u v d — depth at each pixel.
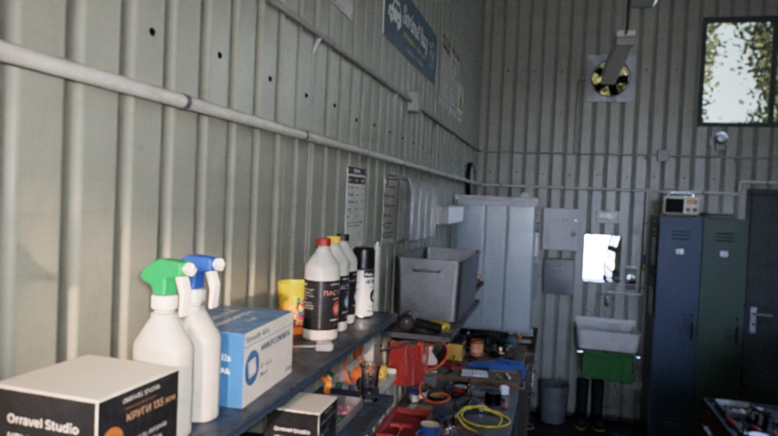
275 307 1.616
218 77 1.292
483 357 3.894
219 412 0.976
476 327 4.994
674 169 5.256
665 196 4.912
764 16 5.081
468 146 4.995
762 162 5.088
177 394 0.826
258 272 1.512
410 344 2.753
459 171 4.598
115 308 1.037
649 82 5.295
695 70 5.203
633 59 5.312
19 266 0.831
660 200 5.299
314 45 1.790
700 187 5.208
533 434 5.025
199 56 1.223
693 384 4.806
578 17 5.431
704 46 5.197
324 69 1.869
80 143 0.929
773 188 5.071
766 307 5.102
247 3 1.395
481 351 3.869
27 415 0.714
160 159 1.136
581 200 5.450
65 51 0.893
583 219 5.448
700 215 5.212
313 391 1.941
